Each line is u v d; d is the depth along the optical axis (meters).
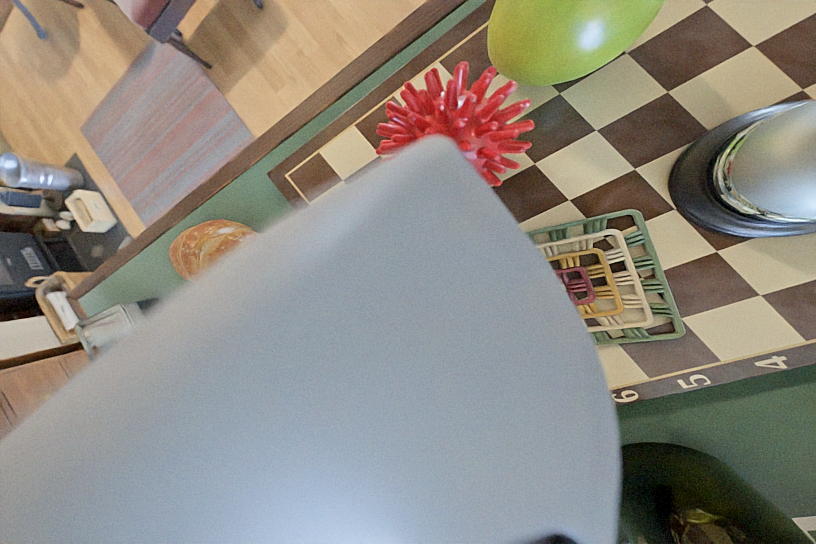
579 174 0.152
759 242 0.133
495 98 0.099
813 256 0.128
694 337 0.146
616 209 0.149
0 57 1.550
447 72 0.166
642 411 0.170
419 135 0.116
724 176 0.119
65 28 1.344
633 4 0.097
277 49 0.996
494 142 0.115
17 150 1.625
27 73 1.491
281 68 1.002
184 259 0.204
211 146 1.148
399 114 0.122
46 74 1.440
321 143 0.200
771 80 0.124
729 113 0.130
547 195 0.159
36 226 1.580
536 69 0.122
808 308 0.131
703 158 0.129
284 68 0.998
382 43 0.189
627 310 0.154
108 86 1.304
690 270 0.143
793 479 0.152
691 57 0.132
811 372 0.143
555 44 0.109
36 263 1.376
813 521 0.149
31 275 1.333
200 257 0.203
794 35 0.120
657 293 0.148
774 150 0.104
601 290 0.153
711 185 0.129
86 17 1.287
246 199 0.245
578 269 0.155
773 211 0.113
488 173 0.130
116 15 1.225
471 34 0.160
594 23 0.100
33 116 1.527
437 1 0.175
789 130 0.102
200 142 1.164
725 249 0.137
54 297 1.233
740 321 0.139
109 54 1.272
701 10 0.128
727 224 0.130
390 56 0.189
